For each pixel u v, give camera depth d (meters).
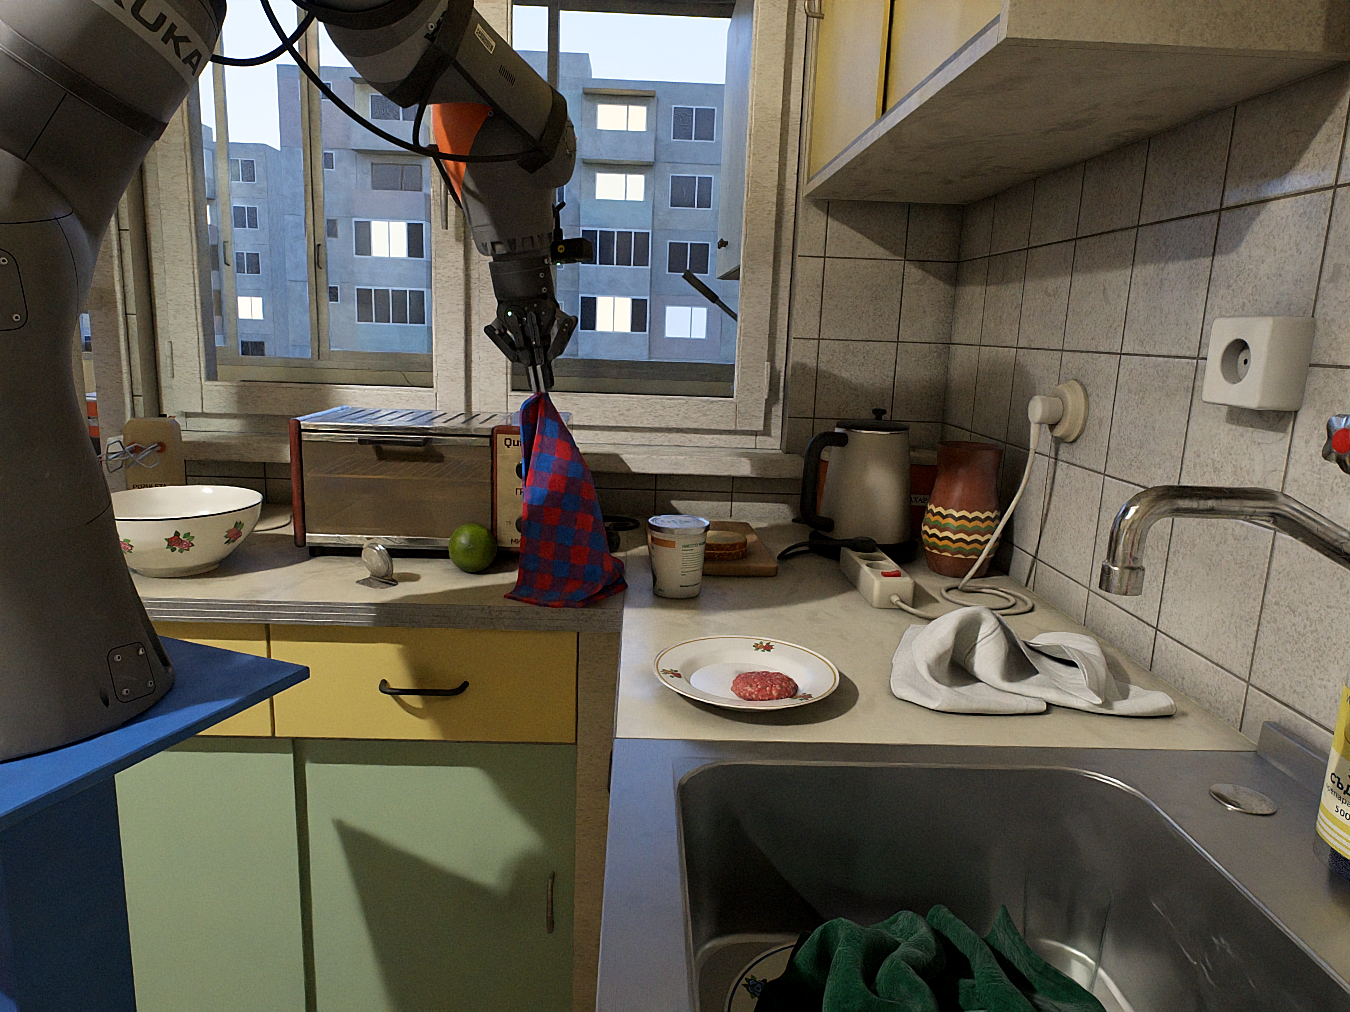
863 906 0.763
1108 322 1.093
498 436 1.278
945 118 0.962
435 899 1.278
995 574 1.362
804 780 0.749
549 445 1.158
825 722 0.824
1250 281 0.840
